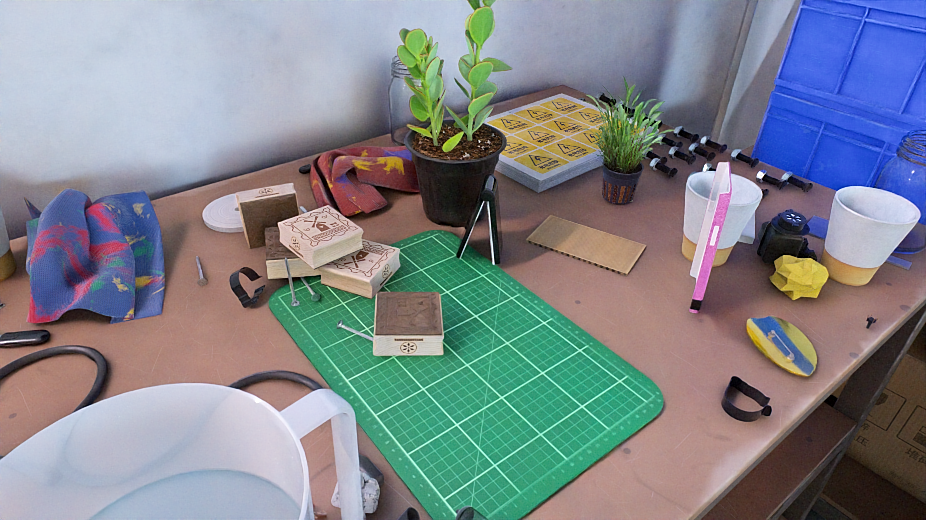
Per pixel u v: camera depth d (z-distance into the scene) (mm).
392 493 461
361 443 498
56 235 627
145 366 564
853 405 914
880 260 657
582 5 1179
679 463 487
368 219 782
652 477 476
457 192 730
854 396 908
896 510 1109
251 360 573
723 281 686
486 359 574
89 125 747
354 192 787
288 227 642
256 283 669
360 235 657
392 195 834
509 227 772
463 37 1037
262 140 897
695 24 1443
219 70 812
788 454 868
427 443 495
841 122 933
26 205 746
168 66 771
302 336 596
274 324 614
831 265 686
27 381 547
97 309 600
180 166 840
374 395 535
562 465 480
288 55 861
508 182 870
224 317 622
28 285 659
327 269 642
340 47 905
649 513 451
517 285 668
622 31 1290
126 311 616
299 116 916
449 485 463
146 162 810
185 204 805
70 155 750
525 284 675
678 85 1522
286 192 707
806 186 848
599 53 1277
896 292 675
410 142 740
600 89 1336
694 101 1605
